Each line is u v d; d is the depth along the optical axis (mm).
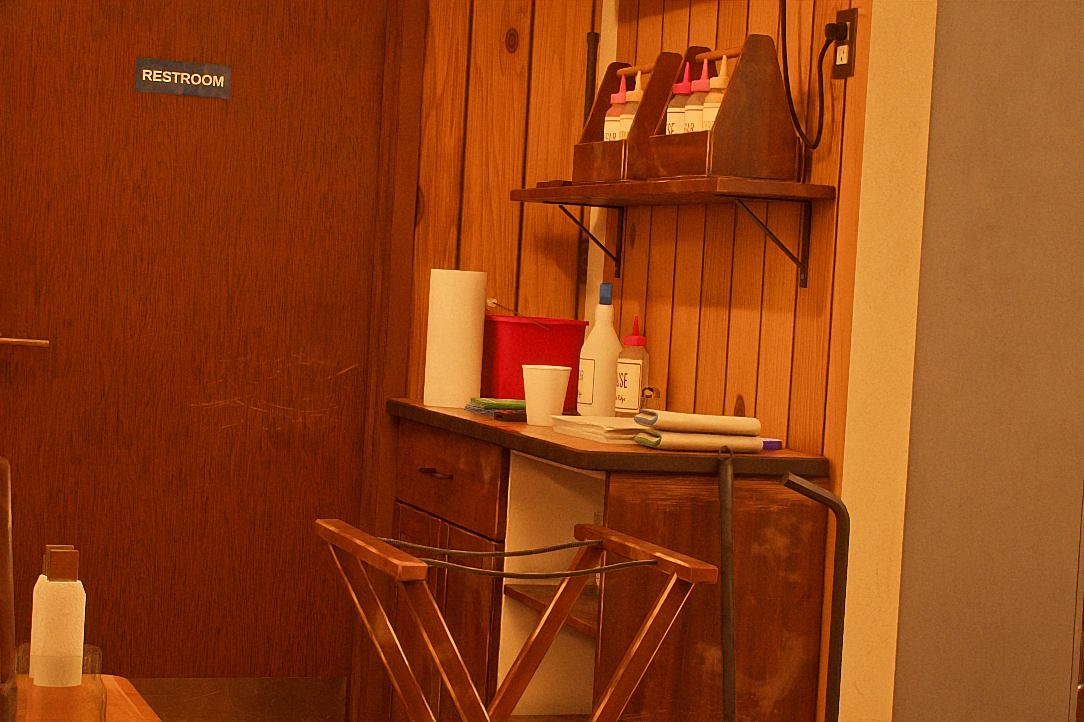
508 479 4103
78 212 4612
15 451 4596
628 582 3641
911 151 3726
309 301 4784
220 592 4754
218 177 4705
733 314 4161
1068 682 3918
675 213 4447
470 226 4815
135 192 4649
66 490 4635
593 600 3960
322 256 4788
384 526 4775
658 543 3655
